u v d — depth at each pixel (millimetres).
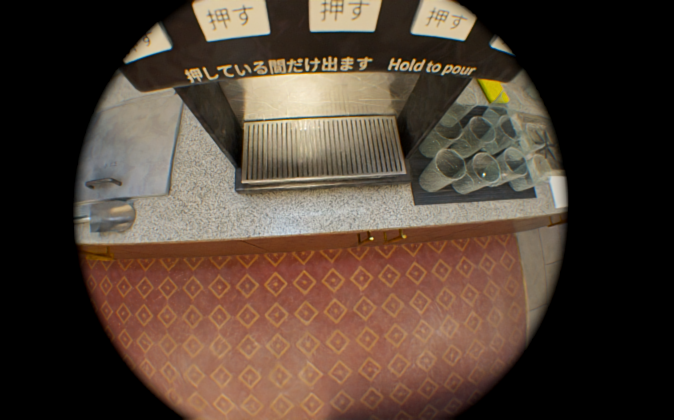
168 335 1218
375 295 1313
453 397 1144
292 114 489
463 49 169
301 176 463
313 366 1200
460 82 285
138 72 164
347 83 411
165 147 537
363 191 531
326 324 1265
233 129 462
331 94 437
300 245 984
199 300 1282
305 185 490
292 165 499
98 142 543
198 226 501
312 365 1202
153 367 1155
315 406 1138
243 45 161
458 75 202
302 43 165
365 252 1381
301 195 525
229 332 1239
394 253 1383
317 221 509
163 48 144
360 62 186
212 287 1306
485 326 1263
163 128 553
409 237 980
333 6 132
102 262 1317
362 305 1297
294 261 1358
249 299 1293
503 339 1236
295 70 190
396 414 1125
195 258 1349
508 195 530
